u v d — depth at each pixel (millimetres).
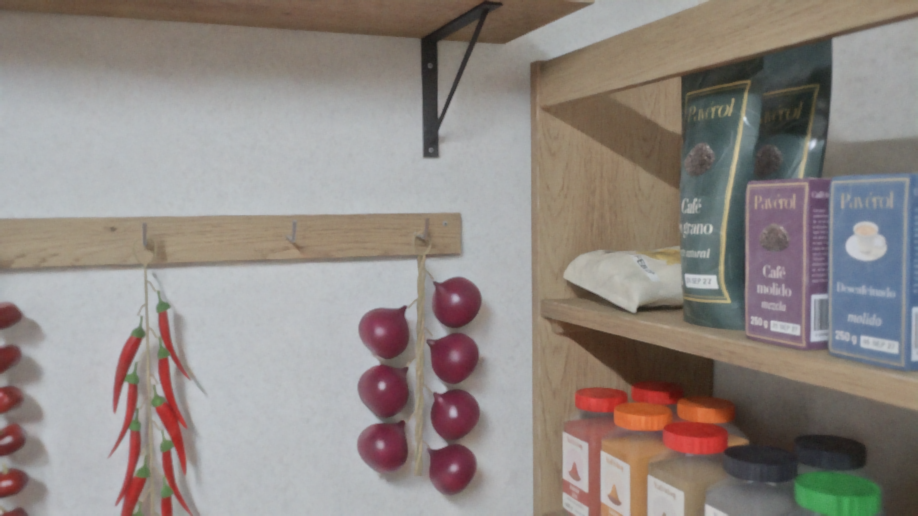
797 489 781
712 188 890
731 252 888
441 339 1153
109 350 1042
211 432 1093
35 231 987
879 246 677
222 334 1092
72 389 1028
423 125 1174
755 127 869
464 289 1132
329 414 1151
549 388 1221
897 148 1003
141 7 974
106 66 1025
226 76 1078
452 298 1127
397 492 1193
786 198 772
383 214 1145
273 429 1123
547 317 1214
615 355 1261
